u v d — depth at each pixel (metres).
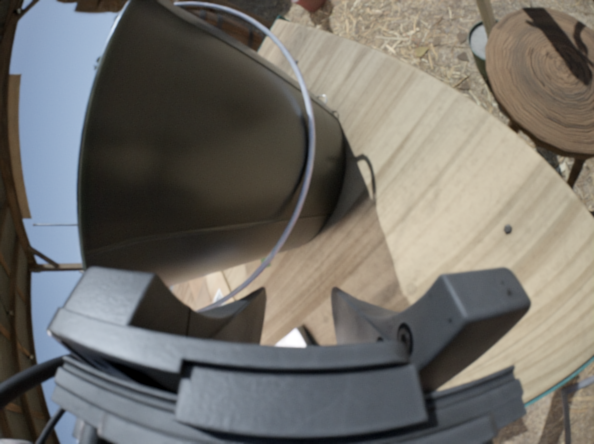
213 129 0.131
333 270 0.276
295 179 0.200
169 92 0.105
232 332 0.076
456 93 0.168
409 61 0.921
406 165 0.211
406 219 0.212
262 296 0.132
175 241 0.141
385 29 0.987
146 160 0.104
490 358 0.143
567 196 0.104
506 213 0.145
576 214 0.098
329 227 0.281
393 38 0.963
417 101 0.198
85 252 0.090
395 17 0.931
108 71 0.073
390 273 0.224
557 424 0.323
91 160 0.079
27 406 0.733
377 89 0.229
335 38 0.267
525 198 0.132
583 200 0.429
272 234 0.217
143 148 0.101
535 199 0.126
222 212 0.157
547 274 0.116
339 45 0.263
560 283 0.106
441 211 0.187
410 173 0.209
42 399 1.116
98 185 0.086
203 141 0.128
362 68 0.241
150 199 0.114
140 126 0.096
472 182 0.166
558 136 0.201
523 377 0.115
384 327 0.062
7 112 0.882
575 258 0.097
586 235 0.090
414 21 0.859
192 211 0.139
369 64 0.233
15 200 1.386
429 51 0.838
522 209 0.134
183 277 0.182
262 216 0.190
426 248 0.197
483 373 0.144
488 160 0.154
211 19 1.188
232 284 0.457
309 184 0.217
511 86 0.247
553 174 0.112
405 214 0.213
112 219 0.099
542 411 0.412
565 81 0.168
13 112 0.939
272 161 0.174
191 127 0.119
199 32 0.122
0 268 1.162
